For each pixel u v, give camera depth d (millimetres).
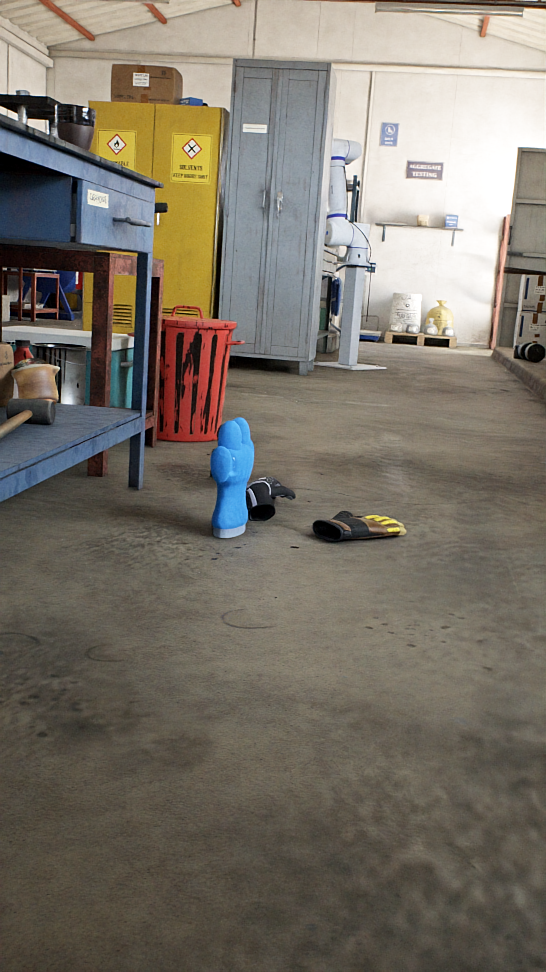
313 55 11015
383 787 1140
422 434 4025
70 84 11451
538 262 9674
